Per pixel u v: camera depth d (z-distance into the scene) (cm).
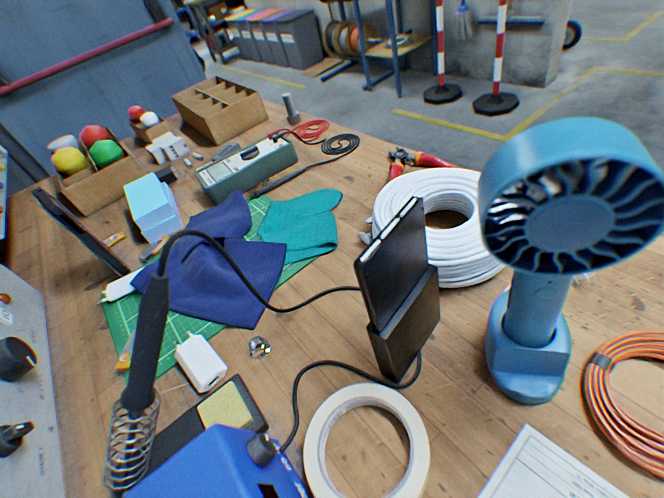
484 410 30.0
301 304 41.8
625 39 265.3
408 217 25.5
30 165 179.3
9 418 33.5
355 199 55.4
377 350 30.5
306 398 34.5
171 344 43.0
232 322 42.7
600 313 33.5
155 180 65.8
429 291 31.7
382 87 310.7
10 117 162.7
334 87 338.2
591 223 18.3
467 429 29.3
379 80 317.9
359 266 23.0
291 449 31.5
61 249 66.2
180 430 34.0
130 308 49.4
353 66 367.7
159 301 23.2
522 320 26.3
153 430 28.5
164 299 23.4
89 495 32.9
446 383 32.3
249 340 41.0
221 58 495.2
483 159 202.5
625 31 274.8
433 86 278.0
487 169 20.6
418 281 30.9
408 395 32.4
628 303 33.6
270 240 51.3
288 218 54.2
